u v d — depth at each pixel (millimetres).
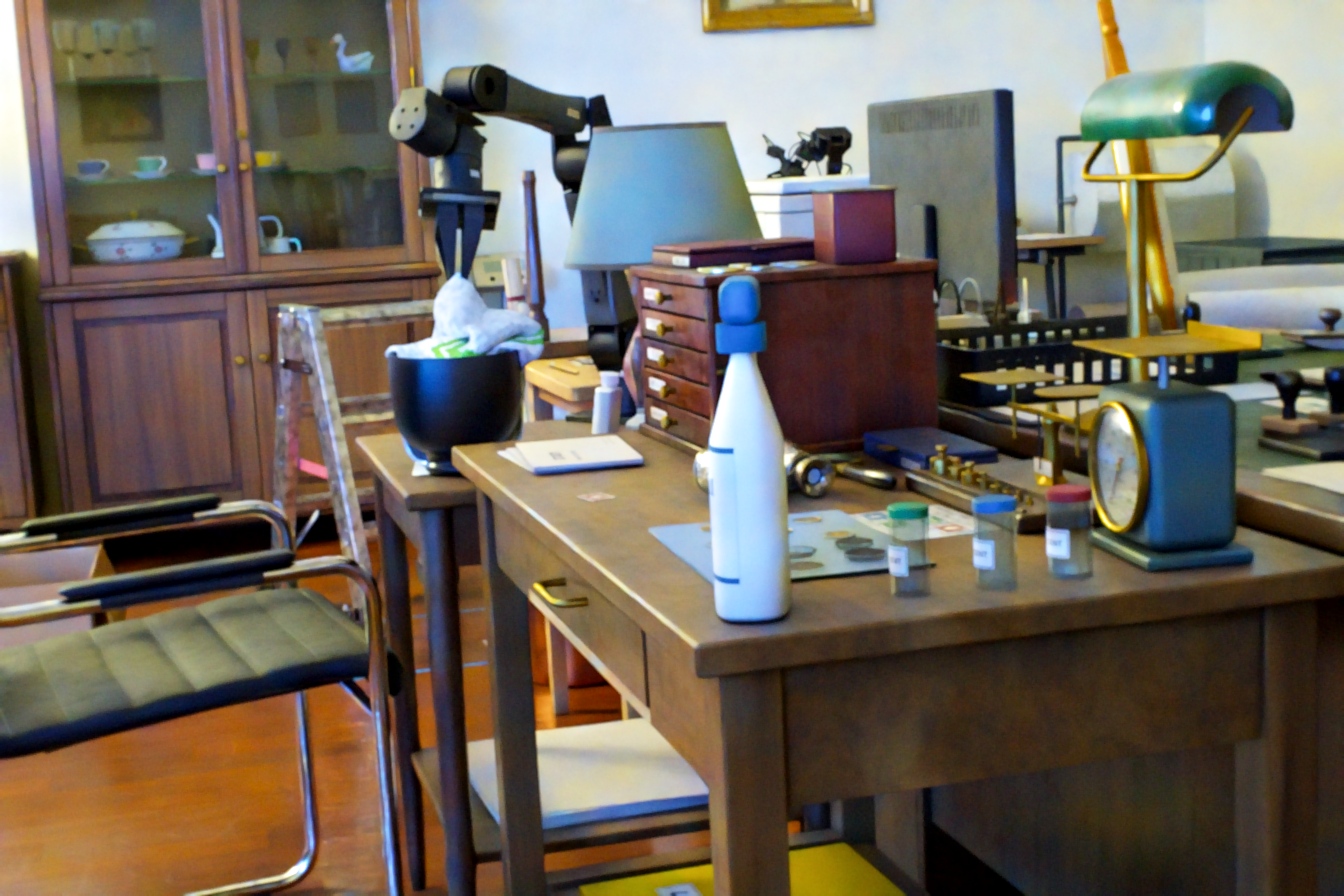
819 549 1487
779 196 3520
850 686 1294
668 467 1948
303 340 4264
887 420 2001
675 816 2447
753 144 6177
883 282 1980
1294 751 1389
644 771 2581
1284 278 4506
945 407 2143
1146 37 6507
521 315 2393
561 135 2665
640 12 6020
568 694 3830
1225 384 2209
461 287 2379
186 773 3445
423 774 2673
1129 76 1919
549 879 2220
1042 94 6430
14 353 5158
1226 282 4510
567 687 3684
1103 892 1933
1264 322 3897
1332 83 5893
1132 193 1871
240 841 3072
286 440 4465
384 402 4581
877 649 1263
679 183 2353
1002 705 1328
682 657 1261
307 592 2725
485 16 5890
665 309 2079
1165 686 1361
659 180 2352
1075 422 1580
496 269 5900
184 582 2234
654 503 1746
